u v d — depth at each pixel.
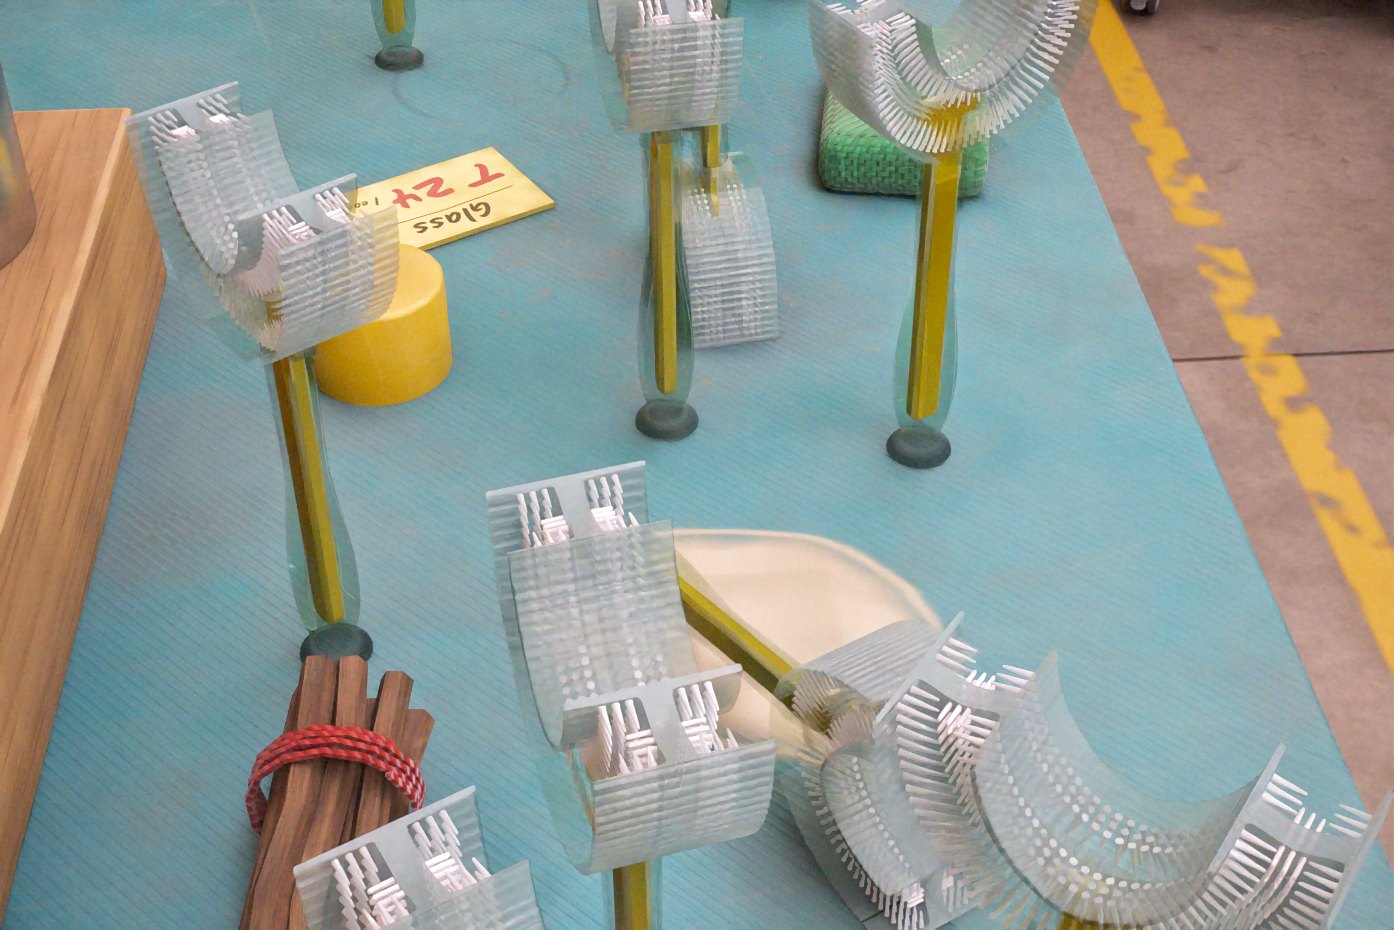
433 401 0.658
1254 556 0.597
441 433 0.645
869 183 0.751
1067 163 0.776
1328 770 0.529
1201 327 2.043
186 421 0.651
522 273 0.718
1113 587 0.586
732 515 0.612
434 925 0.295
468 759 0.534
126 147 0.660
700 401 0.658
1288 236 2.177
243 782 0.528
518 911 0.303
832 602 0.580
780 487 0.622
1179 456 0.633
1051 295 0.705
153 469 0.631
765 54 0.848
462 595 0.585
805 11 0.880
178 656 0.565
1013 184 0.764
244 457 0.636
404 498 0.619
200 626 0.575
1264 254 2.149
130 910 0.495
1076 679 0.556
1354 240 2.169
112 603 0.583
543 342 0.684
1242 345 2.018
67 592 0.562
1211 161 2.303
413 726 0.516
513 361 0.676
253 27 0.871
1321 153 2.316
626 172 0.773
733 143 0.790
